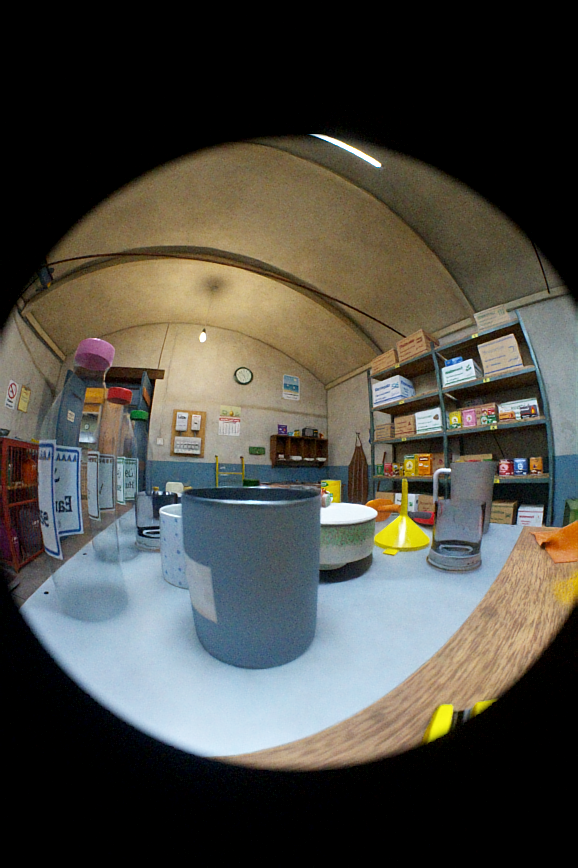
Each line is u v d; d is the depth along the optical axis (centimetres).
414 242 110.8
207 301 239.0
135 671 7.0
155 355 256.7
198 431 281.8
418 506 178.2
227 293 227.6
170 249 138.2
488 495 33.2
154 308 222.0
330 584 23.5
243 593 10.6
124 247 107.8
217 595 10.7
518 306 101.2
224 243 149.4
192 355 282.3
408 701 6.2
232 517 10.9
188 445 268.0
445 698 5.3
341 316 233.4
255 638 10.4
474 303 136.7
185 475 272.0
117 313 194.1
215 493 18.9
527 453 116.5
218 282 206.1
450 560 22.2
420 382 218.7
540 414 104.5
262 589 10.8
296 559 11.9
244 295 232.8
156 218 93.5
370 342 252.5
